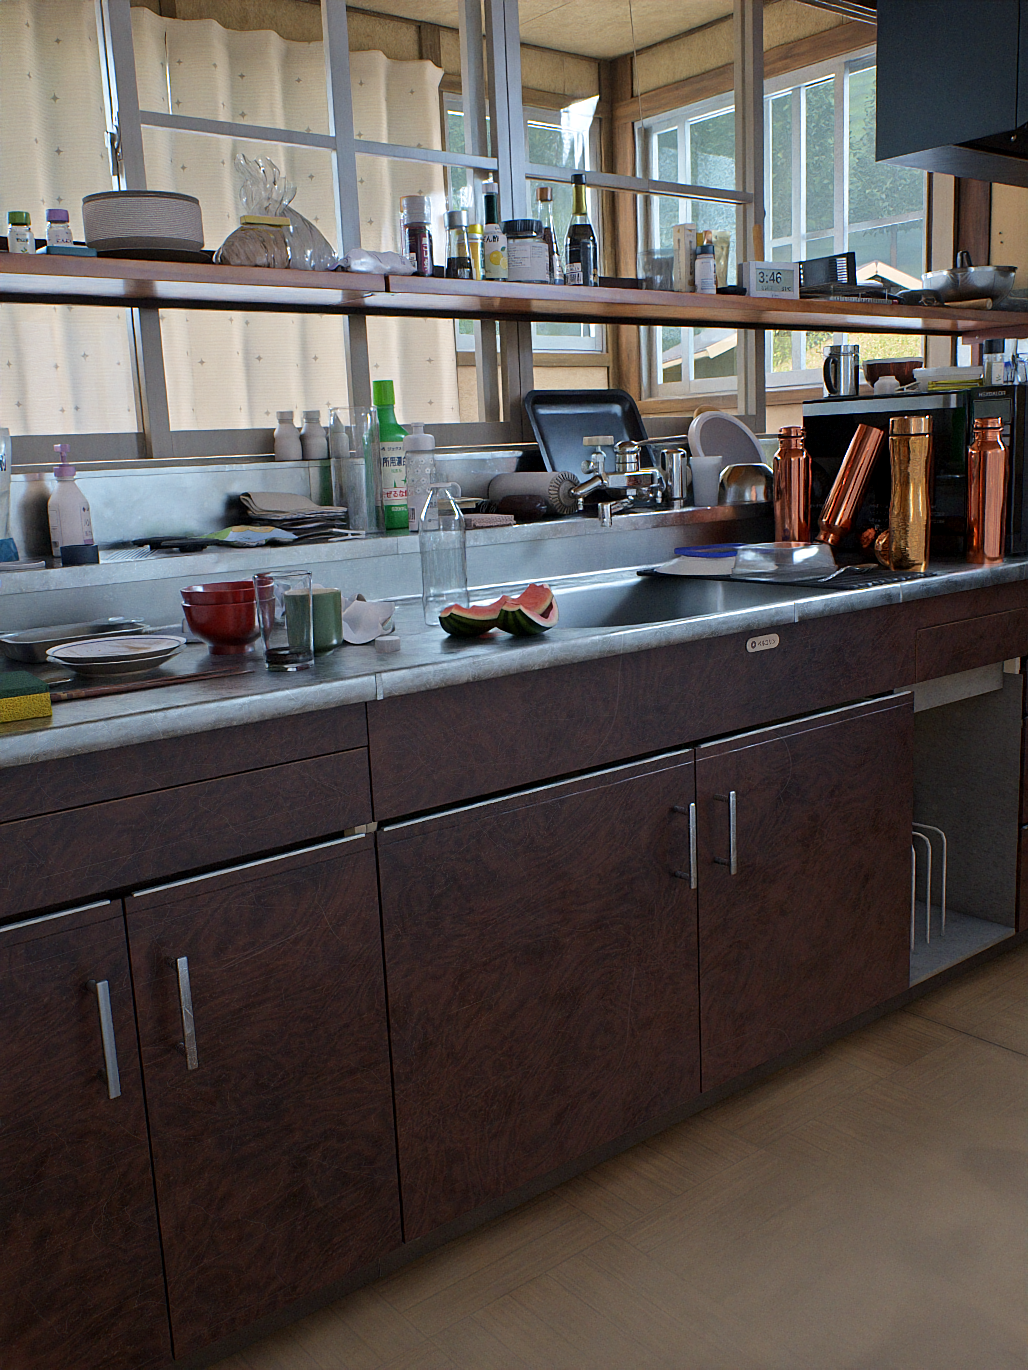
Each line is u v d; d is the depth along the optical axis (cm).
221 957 141.5
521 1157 174.8
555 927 173.5
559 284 251.2
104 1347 138.3
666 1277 167.7
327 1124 153.5
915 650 220.4
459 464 256.6
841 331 332.3
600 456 250.6
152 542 204.8
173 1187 141.2
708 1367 151.2
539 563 236.5
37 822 126.5
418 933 158.7
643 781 181.0
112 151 214.0
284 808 144.3
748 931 200.3
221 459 232.1
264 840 143.1
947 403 246.6
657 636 174.7
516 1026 171.2
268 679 145.9
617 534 248.2
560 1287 166.7
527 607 170.5
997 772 252.2
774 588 243.5
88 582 182.8
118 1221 137.5
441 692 156.3
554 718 168.7
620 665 175.2
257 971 144.7
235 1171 146.1
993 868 256.3
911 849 226.9
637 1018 186.4
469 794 161.1
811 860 208.5
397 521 234.6
